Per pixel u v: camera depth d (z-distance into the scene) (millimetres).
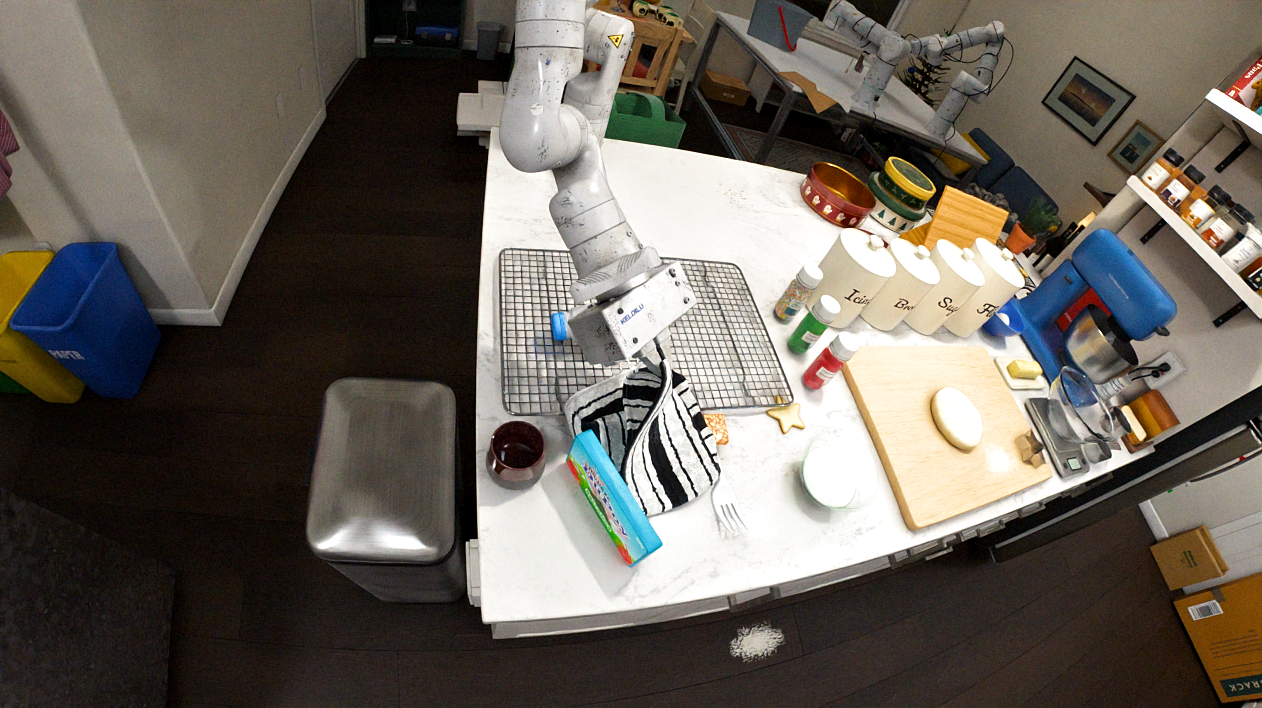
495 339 665
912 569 1552
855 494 640
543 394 630
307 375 1498
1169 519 1889
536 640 1191
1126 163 2191
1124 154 2195
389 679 1026
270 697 900
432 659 1090
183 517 1094
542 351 671
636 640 1247
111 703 605
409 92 2797
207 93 1221
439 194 2215
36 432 1043
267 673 934
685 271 845
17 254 961
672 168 1058
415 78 2937
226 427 1302
